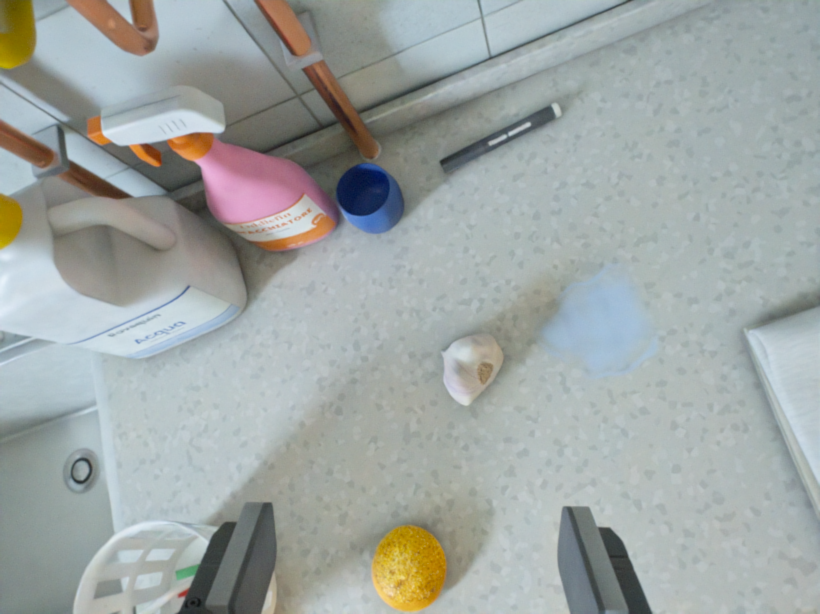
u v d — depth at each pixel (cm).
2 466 112.2
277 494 66.1
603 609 13.8
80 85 54.9
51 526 107.1
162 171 69.9
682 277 60.9
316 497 65.0
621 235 63.2
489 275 65.7
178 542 65.2
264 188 58.9
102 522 104.9
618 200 64.0
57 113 57.2
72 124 59.1
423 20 59.3
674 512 56.6
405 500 62.7
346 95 61.3
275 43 56.7
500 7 60.5
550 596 57.6
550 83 68.7
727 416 57.2
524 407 61.8
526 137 68.0
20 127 57.6
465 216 67.7
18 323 54.9
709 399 57.9
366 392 66.2
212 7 51.0
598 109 66.7
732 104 63.3
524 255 65.2
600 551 15.4
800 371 54.7
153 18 40.5
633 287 61.8
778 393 54.9
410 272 67.9
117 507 74.8
